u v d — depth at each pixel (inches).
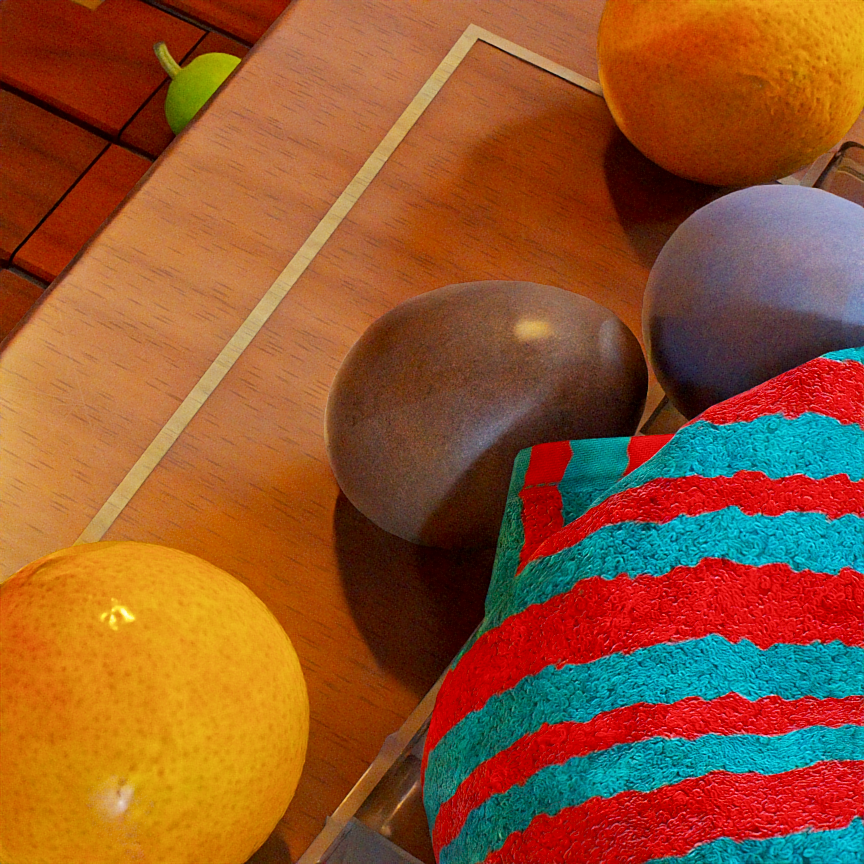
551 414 18.70
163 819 16.57
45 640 16.90
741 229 18.54
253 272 22.69
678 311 18.82
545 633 16.52
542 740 15.91
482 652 16.95
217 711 16.67
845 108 22.13
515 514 18.12
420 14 25.12
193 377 21.85
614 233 23.25
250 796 16.86
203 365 21.95
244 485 21.10
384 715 19.66
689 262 18.83
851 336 17.63
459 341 19.08
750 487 16.48
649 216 23.42
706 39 21.79
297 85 24.34
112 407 21.59
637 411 19.01
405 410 19.18
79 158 48.91
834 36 21.76
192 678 16.68
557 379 18.69
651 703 15.59
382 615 20.29
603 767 15.35
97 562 17.42
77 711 16.58
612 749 15.43
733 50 21.70
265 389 21.80
